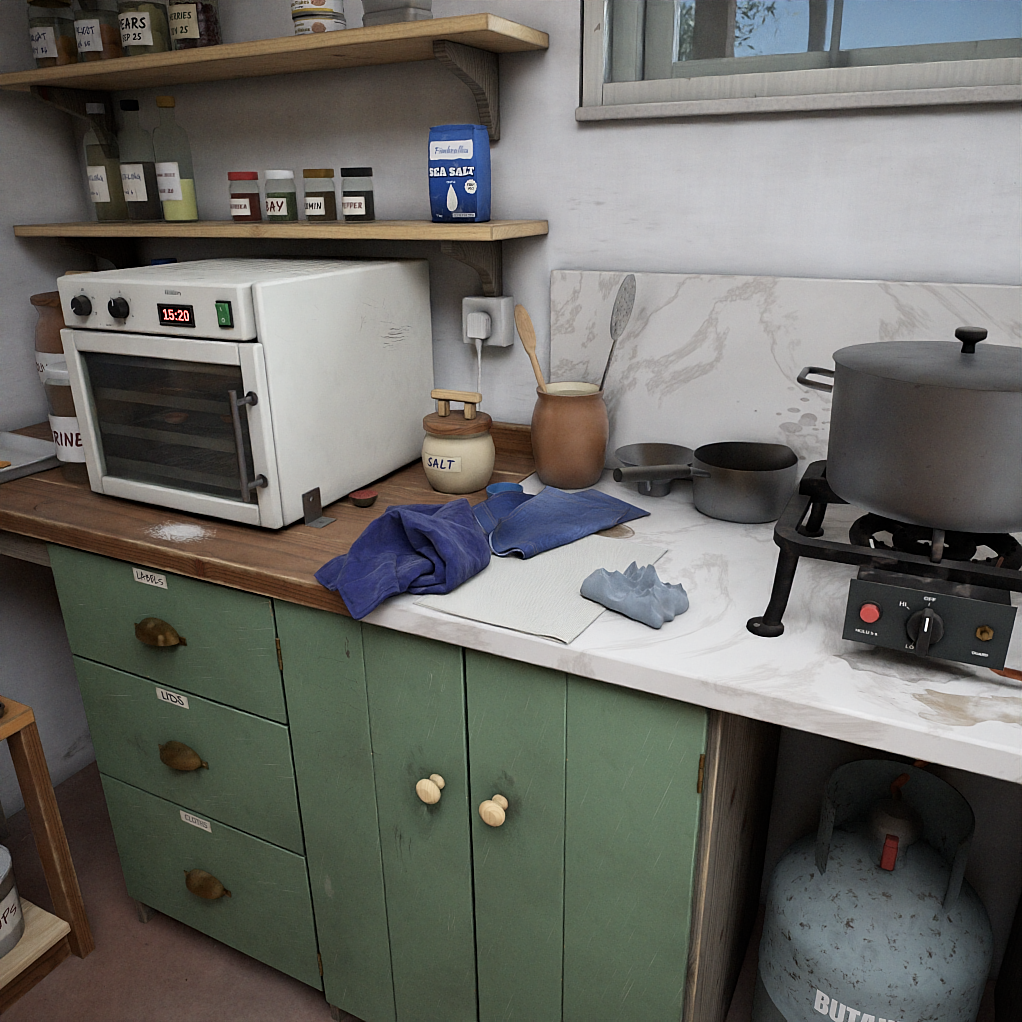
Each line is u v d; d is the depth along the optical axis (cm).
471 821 113.2
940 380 83.3
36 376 186.7
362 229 136.0
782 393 132.8
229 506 125.6
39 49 161.6
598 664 92.5
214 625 123.3
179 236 154.0
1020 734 77.1
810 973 113.2
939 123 113.8
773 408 134.2
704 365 136.9
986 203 114.4
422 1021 132.2
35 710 199.0
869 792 124.1
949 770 143.0
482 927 118.1
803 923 114.7
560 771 102.1
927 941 108.2
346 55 136.3
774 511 125.3
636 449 142.9
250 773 131.3
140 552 123.6
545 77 135.6
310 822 128.1
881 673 87.2
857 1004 109.4
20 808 199.2
